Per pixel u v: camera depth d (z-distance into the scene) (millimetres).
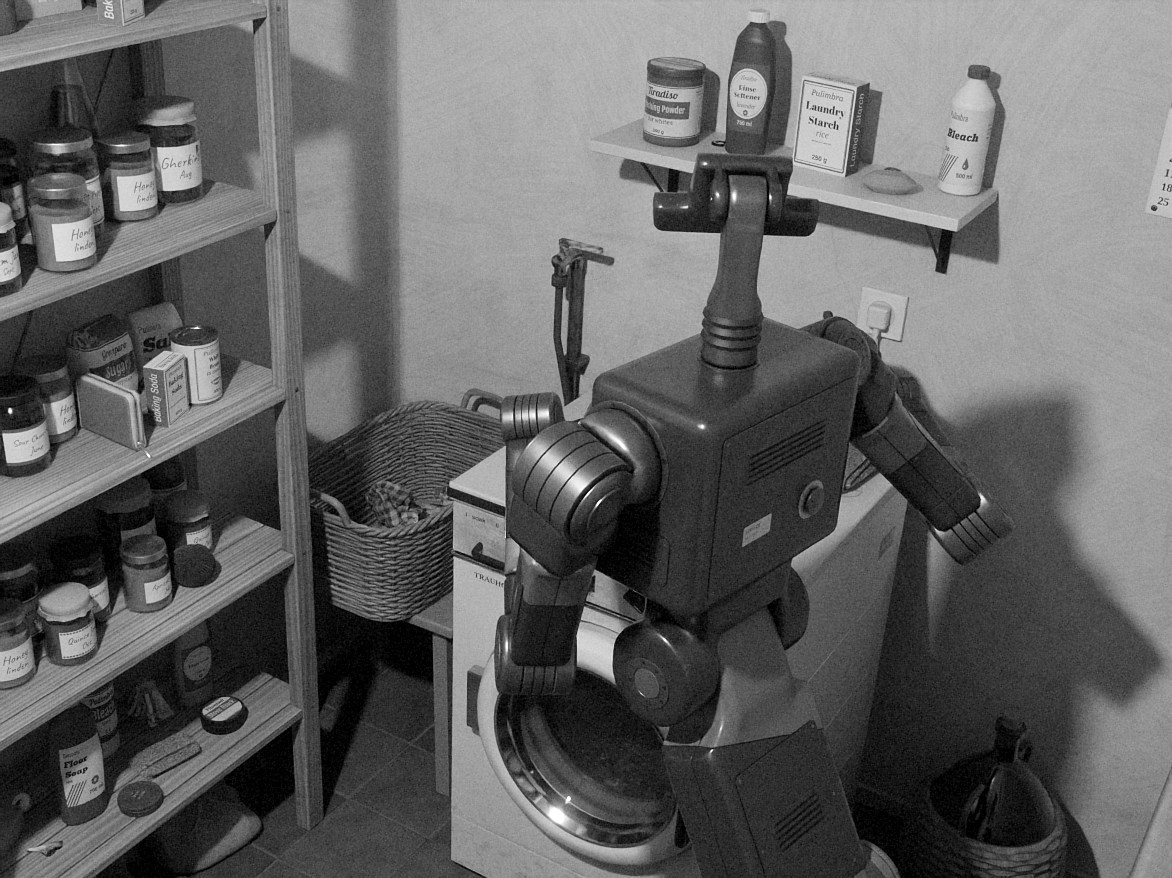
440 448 3084
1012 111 2295
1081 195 2288
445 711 2838
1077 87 2230
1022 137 2302
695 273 2713
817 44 2421
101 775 2373
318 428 3009
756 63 2362
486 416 3013
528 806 2493
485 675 2433
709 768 1666
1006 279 2403
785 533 1634
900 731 2862
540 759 2533
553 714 2626
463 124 2864
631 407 1506
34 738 2554
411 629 3434
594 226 2792
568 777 2547
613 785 2661
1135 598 2496
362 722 3122
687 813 1713
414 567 2672
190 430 2230
